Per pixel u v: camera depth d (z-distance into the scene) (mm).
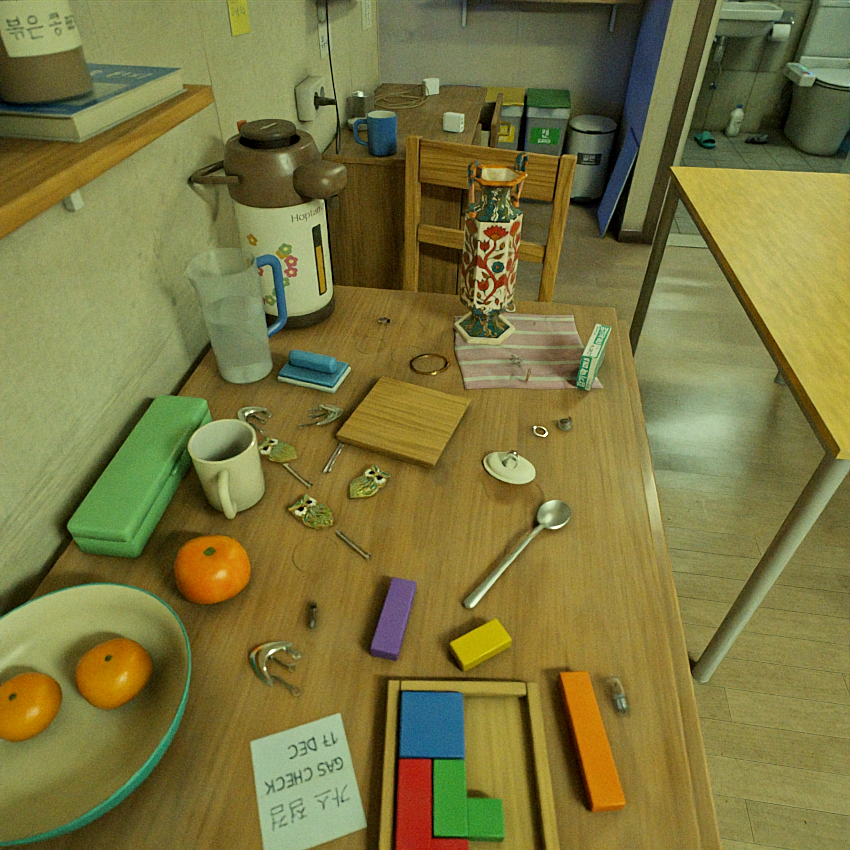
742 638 1437
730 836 1135
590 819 520
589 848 504
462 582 698
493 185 887
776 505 1748
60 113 517
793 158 4006
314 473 826
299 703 593
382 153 1578
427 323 1110
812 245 1385
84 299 764
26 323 674
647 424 2010
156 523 753
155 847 503
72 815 505
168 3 871
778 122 4475
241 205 957
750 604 1152
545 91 3241
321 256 1039
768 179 1700
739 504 1751
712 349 2339
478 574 706
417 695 579
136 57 813
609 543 740
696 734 596
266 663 622
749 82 4217
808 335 1104
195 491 800
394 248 1742
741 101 4299
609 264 2863
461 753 540
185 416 837
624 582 698
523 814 518
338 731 573
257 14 1158
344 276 1826
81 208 741
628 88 3223
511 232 939
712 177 1708
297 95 1393
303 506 769
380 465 838
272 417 912
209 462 710
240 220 980
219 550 663
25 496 699
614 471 831
